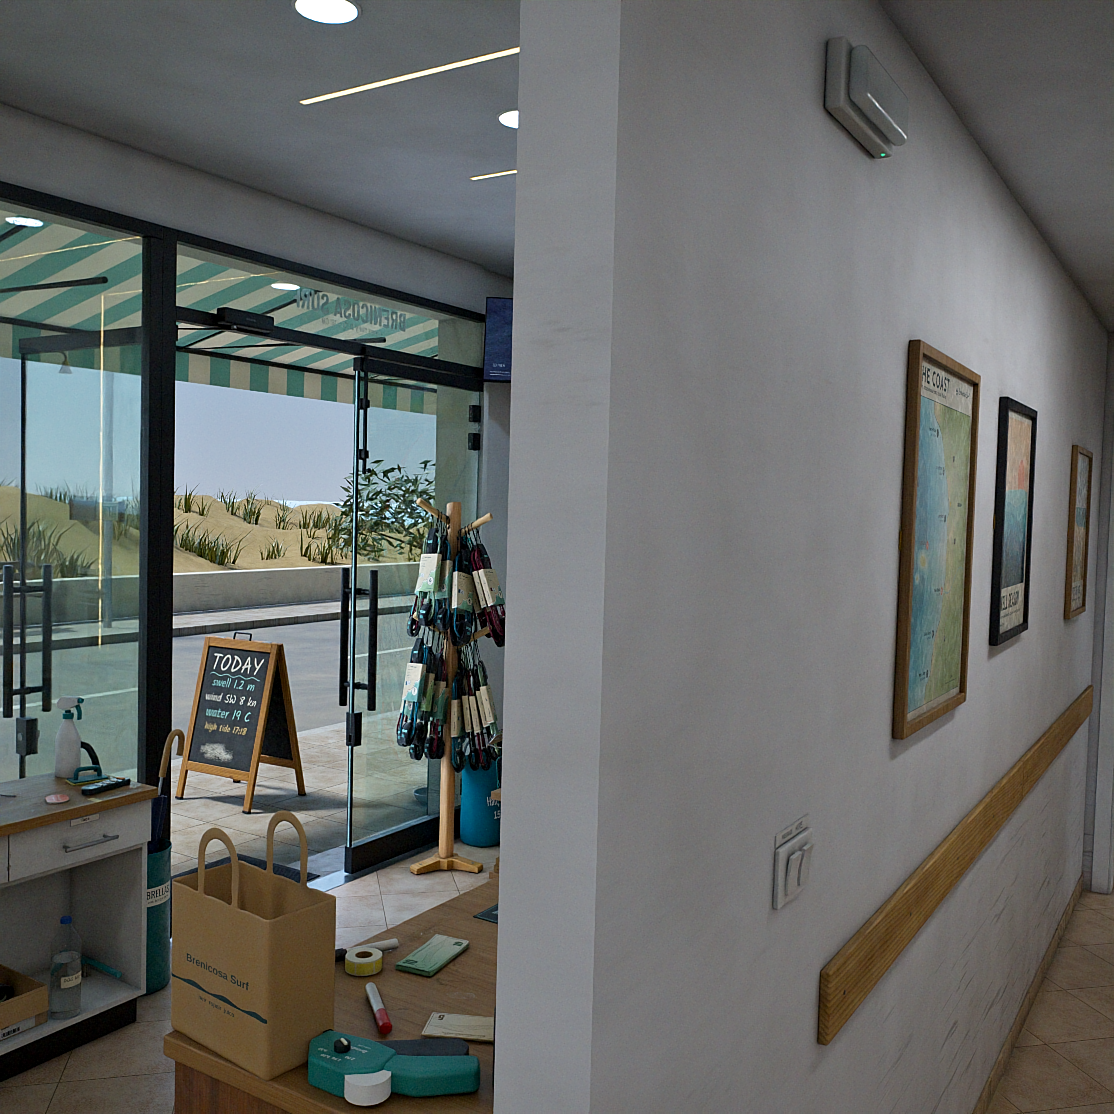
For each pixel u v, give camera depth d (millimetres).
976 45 1896
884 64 1786
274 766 6686
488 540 5674
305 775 6489
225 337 6101
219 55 2929
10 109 3363
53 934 3518
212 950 1450
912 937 2151
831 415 1640
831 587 1678
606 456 1071
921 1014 2326
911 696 2086
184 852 5032
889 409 1904
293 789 6170
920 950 2291
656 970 1217
